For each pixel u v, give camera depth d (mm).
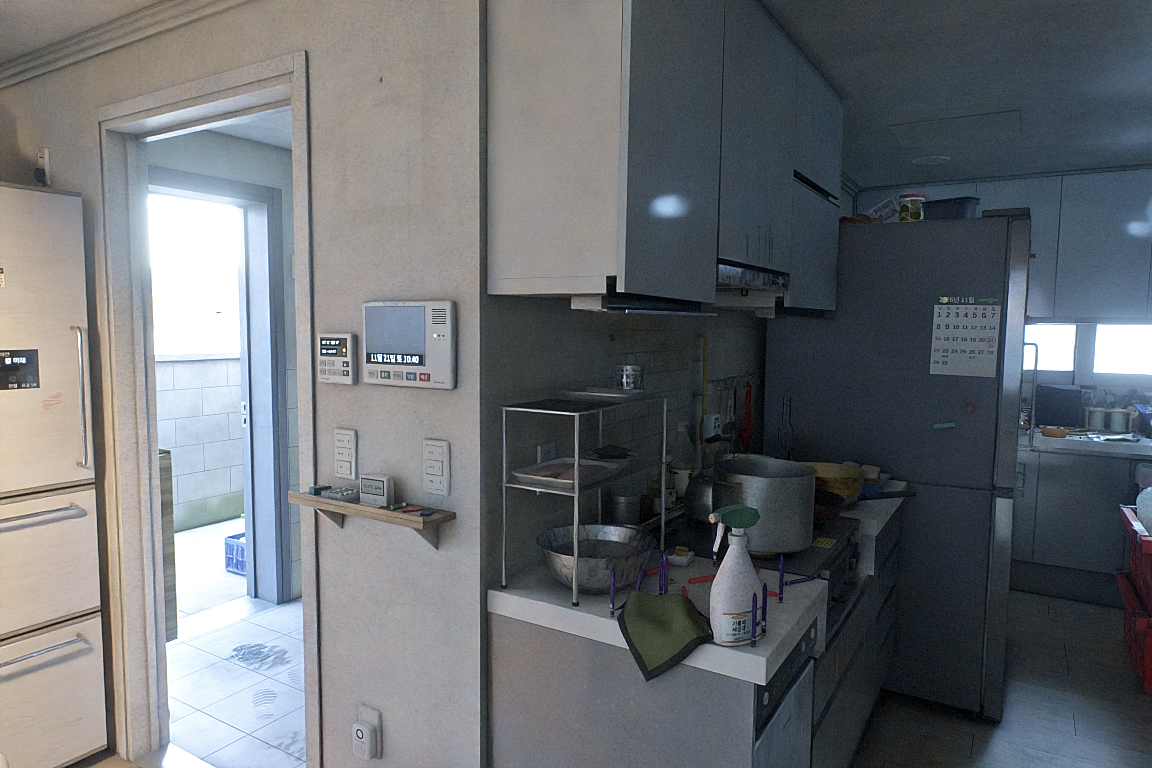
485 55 1513
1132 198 3864
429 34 1560
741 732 1319
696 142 1618
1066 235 4024
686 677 1369
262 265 3635
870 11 2000
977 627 2684
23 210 2126
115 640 2409
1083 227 3982
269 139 3482
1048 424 4215
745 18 1838
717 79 1703
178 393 4980
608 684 1460
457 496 1605
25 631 2187
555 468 1637
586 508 1963
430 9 1554
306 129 1766
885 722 2705
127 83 2173
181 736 2569
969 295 2626
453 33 1526
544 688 1543
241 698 2831
